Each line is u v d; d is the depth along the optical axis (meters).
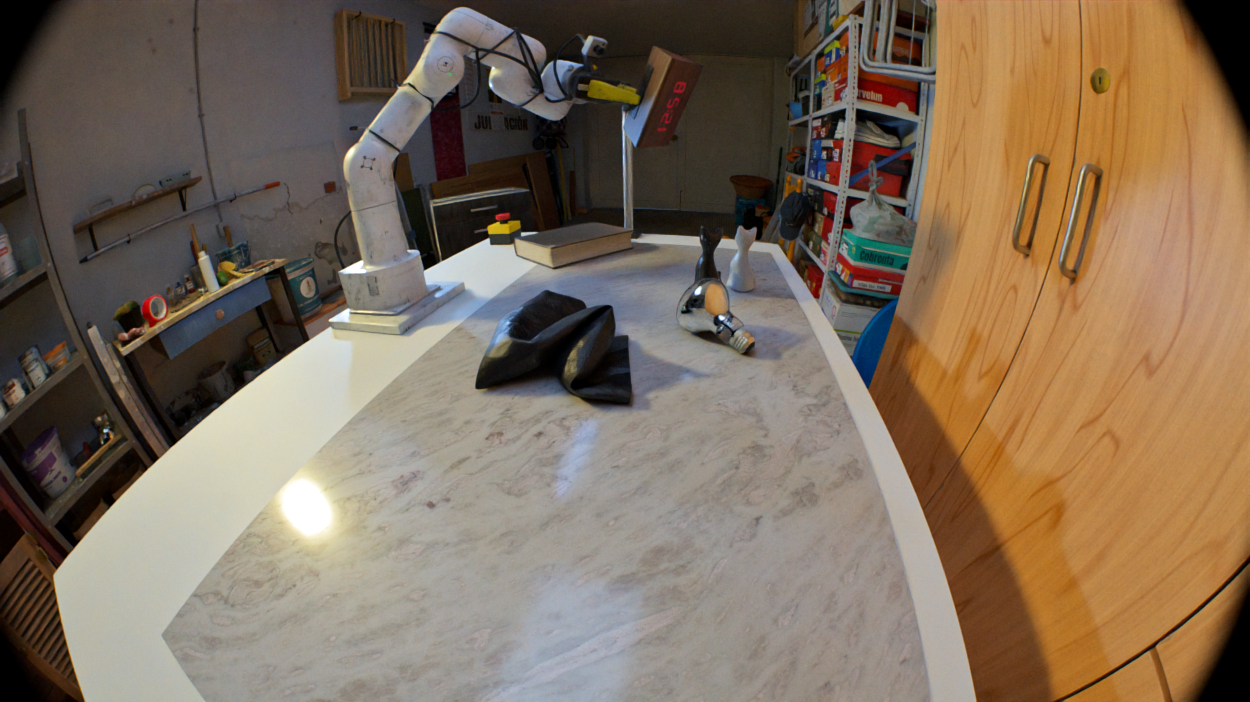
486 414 0.353
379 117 0.514
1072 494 0.204
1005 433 0.342
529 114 3.972
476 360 0.441
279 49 1.086
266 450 0.293
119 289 0.675
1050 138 0.221
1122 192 0.133
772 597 0.192
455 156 2.875
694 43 3.545
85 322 0.526
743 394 0.372
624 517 0.252
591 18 2.763
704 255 0.578
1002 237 0.356
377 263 0.523
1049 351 0.271
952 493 0.439
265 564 0.186
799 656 0.157
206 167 0.971
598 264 0.761
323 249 1.818
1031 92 0.227
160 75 0.547
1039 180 0.261
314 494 0.252
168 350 0.736
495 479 0.282
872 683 0.132
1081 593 0.148
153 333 0.669
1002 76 0.272
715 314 0.442
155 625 0.105
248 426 0.323
